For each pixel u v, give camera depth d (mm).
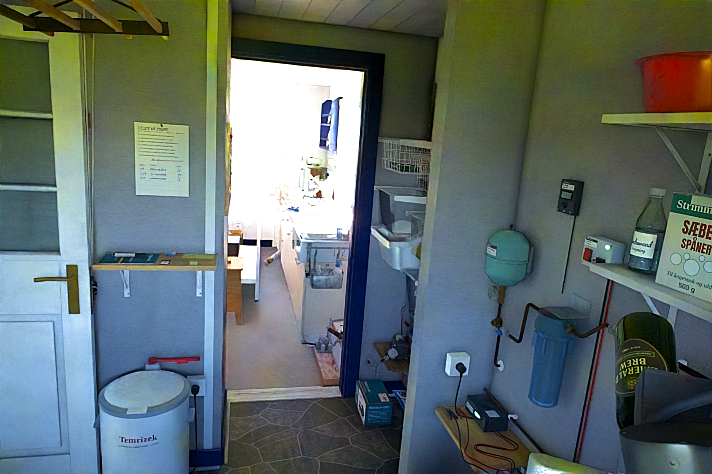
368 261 2960
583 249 1487
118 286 2126
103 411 1887
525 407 1843
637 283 1084
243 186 4393
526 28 1778
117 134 1992
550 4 1749
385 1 2075
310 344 3682
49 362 1999
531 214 1834
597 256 1428
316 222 4369
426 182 2341
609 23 1463
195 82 2013
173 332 2224
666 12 1265
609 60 1460
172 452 1976
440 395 2049
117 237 2081
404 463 2131
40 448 2076
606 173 1461
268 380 3260
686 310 964
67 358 2005
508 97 1822
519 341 1730
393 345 2838
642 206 1327
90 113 1954
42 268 1908
